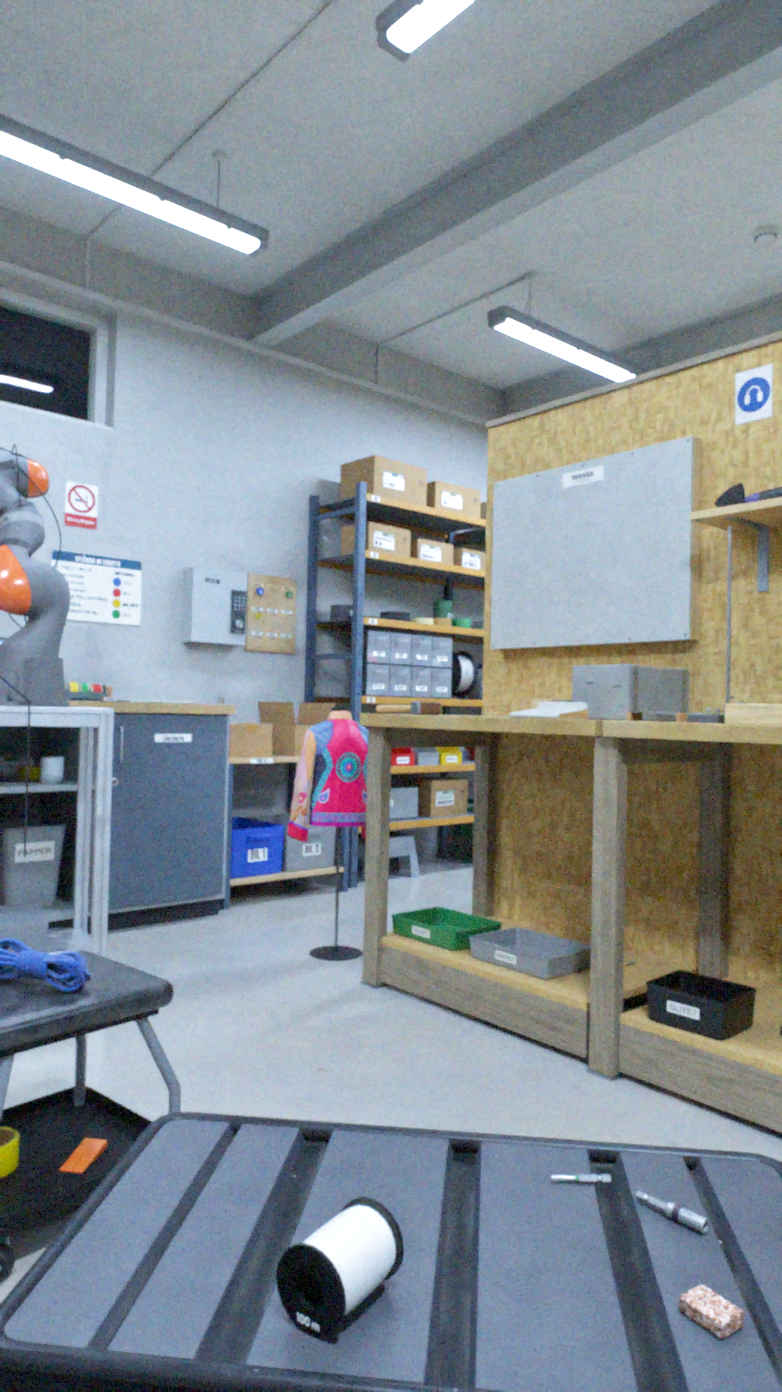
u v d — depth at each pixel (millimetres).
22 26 2809
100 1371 535
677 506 2673
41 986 1578
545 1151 811
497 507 3225
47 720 2554
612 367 4686
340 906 4068
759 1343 569
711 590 2644
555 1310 596
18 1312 582
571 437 3056
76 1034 1506
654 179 3534
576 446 3039
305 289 4329
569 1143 822
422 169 3504
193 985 2872
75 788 3410
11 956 1589
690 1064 2063
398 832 4953
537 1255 656
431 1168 777
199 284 4446
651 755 2340
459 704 4987
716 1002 2038
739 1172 782
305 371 4861
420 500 4870
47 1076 2148
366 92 3074
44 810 3851
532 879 3118
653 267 4228
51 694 2654
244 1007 2673
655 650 2780
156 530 4290
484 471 5775
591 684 2500
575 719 2329
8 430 3847
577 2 2664
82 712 2594
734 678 2580
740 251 4064
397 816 4763
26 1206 1458
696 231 3905
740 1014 2089
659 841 2746
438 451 5509
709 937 2562
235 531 4573
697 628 2661
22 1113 1763
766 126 3202
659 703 2502
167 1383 530
